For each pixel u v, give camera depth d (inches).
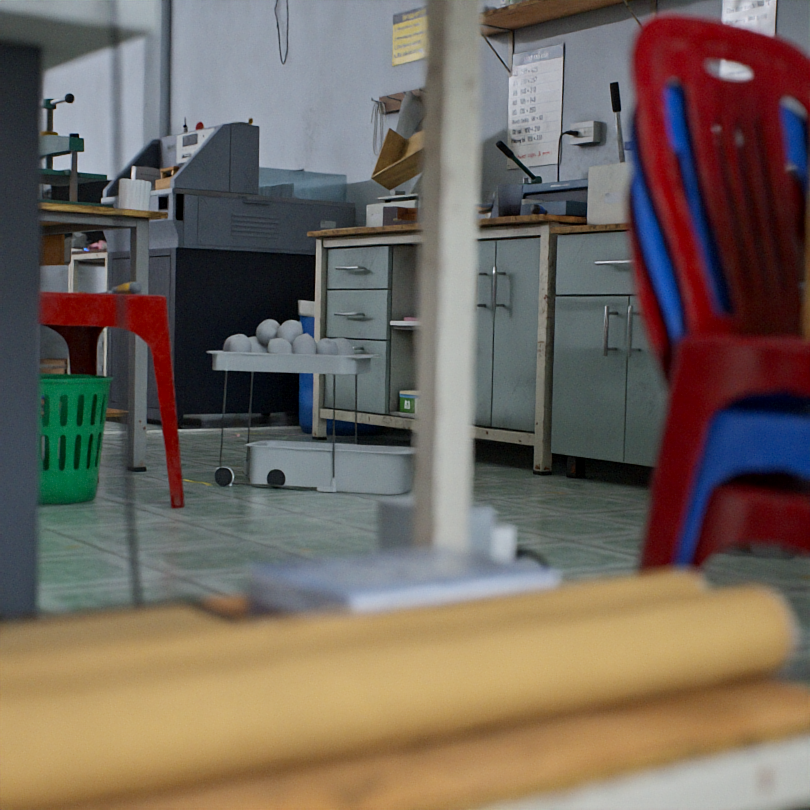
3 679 28.84
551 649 33.85
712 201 57.45
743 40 60.45
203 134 226.35
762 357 50.82
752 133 59.97
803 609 88.96
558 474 166.29
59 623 42.44
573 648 34.23
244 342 145.76
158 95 294.53
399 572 44.99
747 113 60.03
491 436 172.22
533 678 33.28
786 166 60.73
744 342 51.60
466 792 29.26
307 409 215.99
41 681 29.20
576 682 34.11
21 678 29.04
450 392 52.64
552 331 163.77
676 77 57.49
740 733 34.02
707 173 57.68
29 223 59.33
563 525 123.86
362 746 30.91
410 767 30.81
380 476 142.44
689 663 36.41
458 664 32.19
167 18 294.02
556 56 194.66
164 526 117.62
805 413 55.25
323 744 30.07
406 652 31.75
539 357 164.23
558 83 194.41
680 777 32.57
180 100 291.32
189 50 287.57
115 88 53.18
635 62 55.65
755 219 59.03
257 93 264.55
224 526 118.43
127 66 312.80
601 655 34.62
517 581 44.65
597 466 176.94
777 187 60.22
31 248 59.45
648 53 56.22
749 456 51.28
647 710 35.86
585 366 157.46
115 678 28.15
